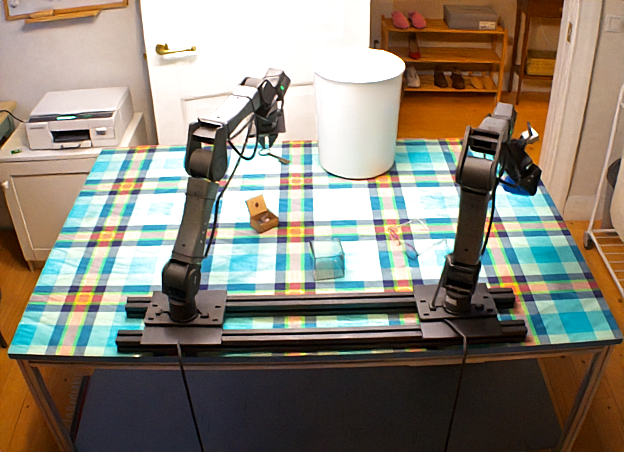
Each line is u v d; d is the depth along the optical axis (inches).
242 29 96.65
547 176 122.39
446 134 157.63
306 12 97.93
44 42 103.52
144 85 109.51
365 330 59.74
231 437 75.62
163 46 94.02
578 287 66.57
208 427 76.77
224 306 61.42
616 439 83.98
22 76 106.99
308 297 63.42
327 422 77.63
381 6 166.05
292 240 73.58
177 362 59.47
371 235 74.30
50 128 98.64
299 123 108.90
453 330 59.22
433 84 171.08
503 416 77.78
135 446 73.97
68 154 99.70
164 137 103.02
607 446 83.13
